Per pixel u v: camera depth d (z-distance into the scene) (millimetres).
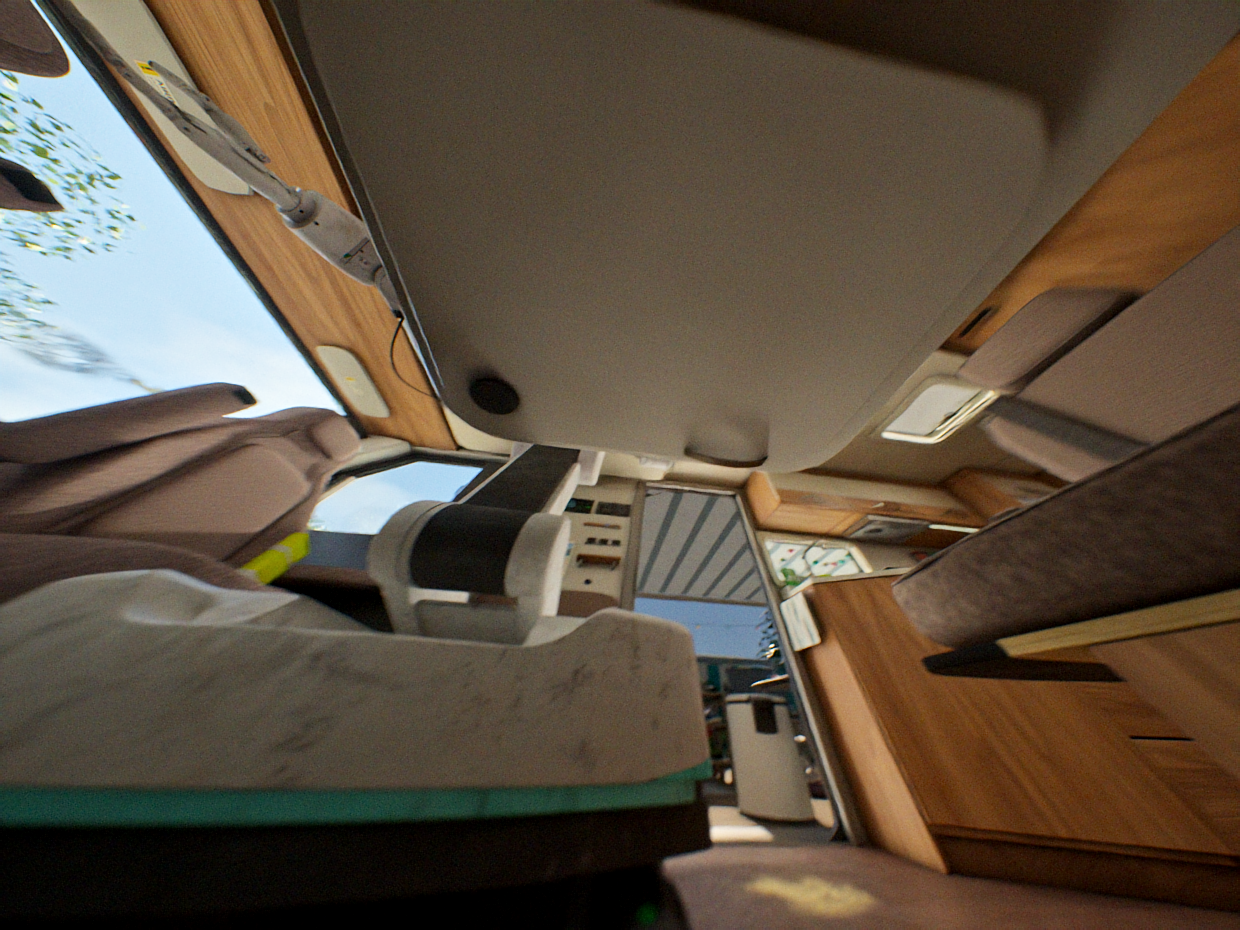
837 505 1716
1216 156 547
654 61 202
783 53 198
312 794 138
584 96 214
